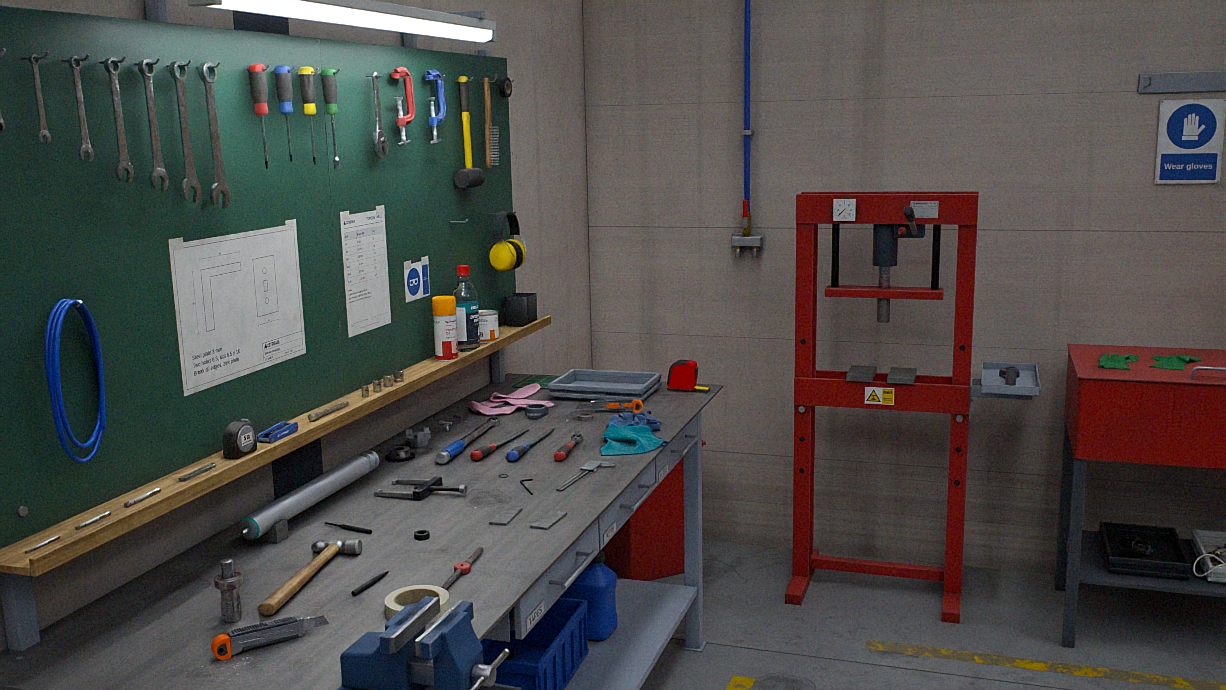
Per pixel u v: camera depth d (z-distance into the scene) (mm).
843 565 4136
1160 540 3870
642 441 2905
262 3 2088
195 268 2201
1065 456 3973
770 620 3891
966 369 3817
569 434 3058
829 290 3927
